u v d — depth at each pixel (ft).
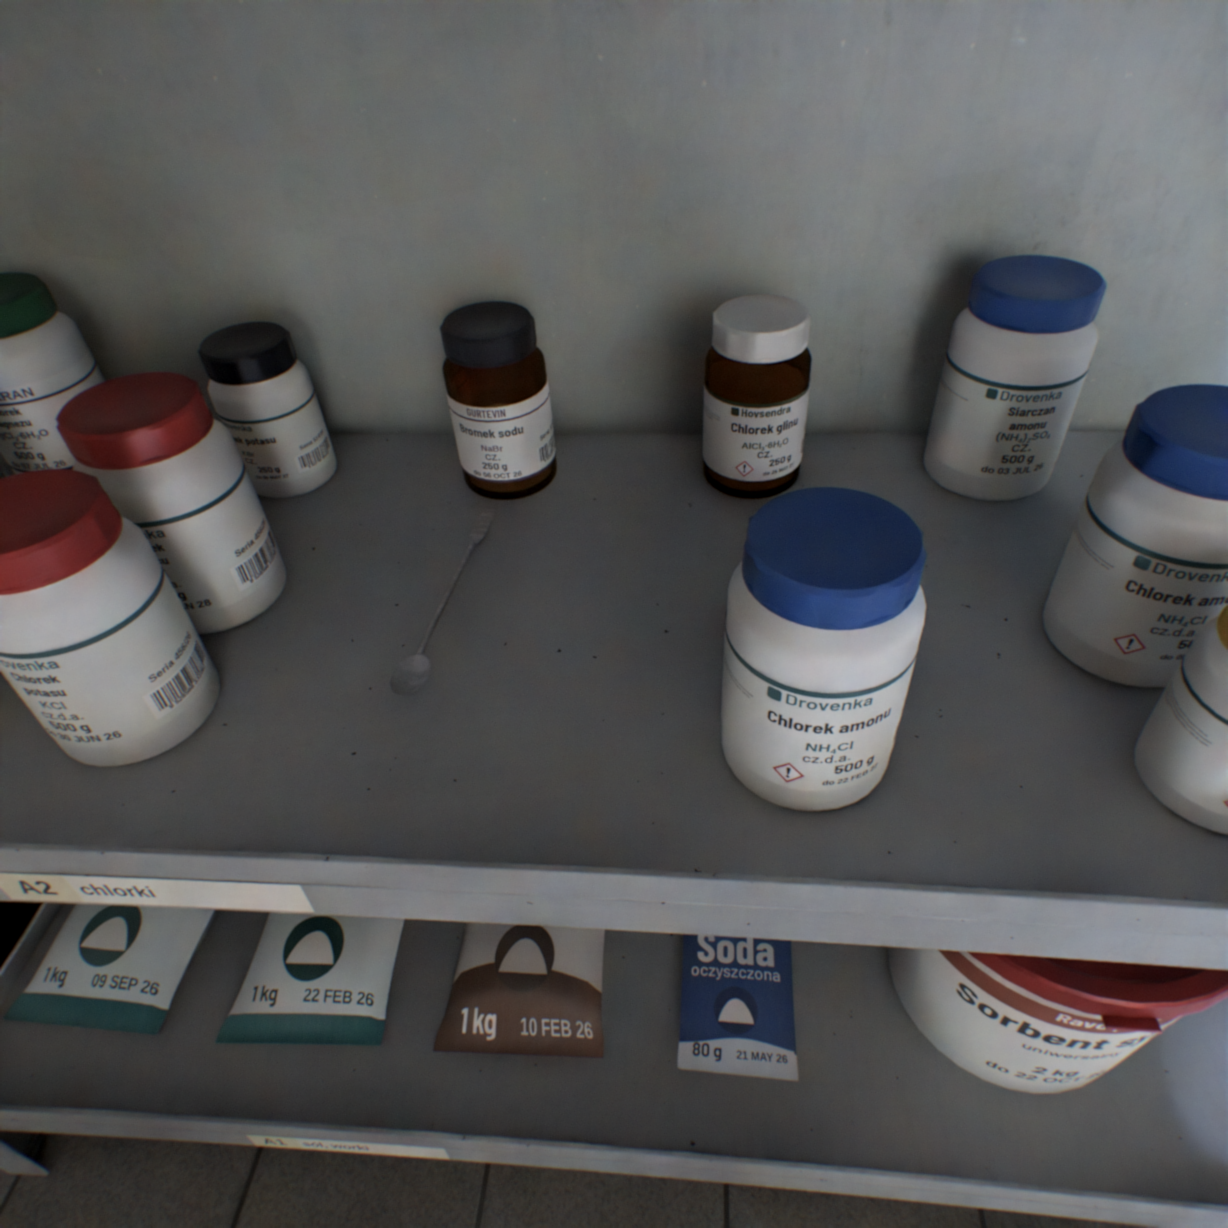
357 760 1.463
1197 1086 2.112
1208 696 1.183
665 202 1.862
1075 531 1.470
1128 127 1.705
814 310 1.991
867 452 2.073
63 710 1.370
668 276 1.967
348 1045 2.277
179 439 1.490
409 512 1.990
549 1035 2.189
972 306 1.737
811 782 1.277
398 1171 2.439
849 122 1.734
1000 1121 2.074
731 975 2.297
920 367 2.062
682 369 2.116
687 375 2.126
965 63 1.655
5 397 1.935
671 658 1.600
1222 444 1.241
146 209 1.973
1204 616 1.363
